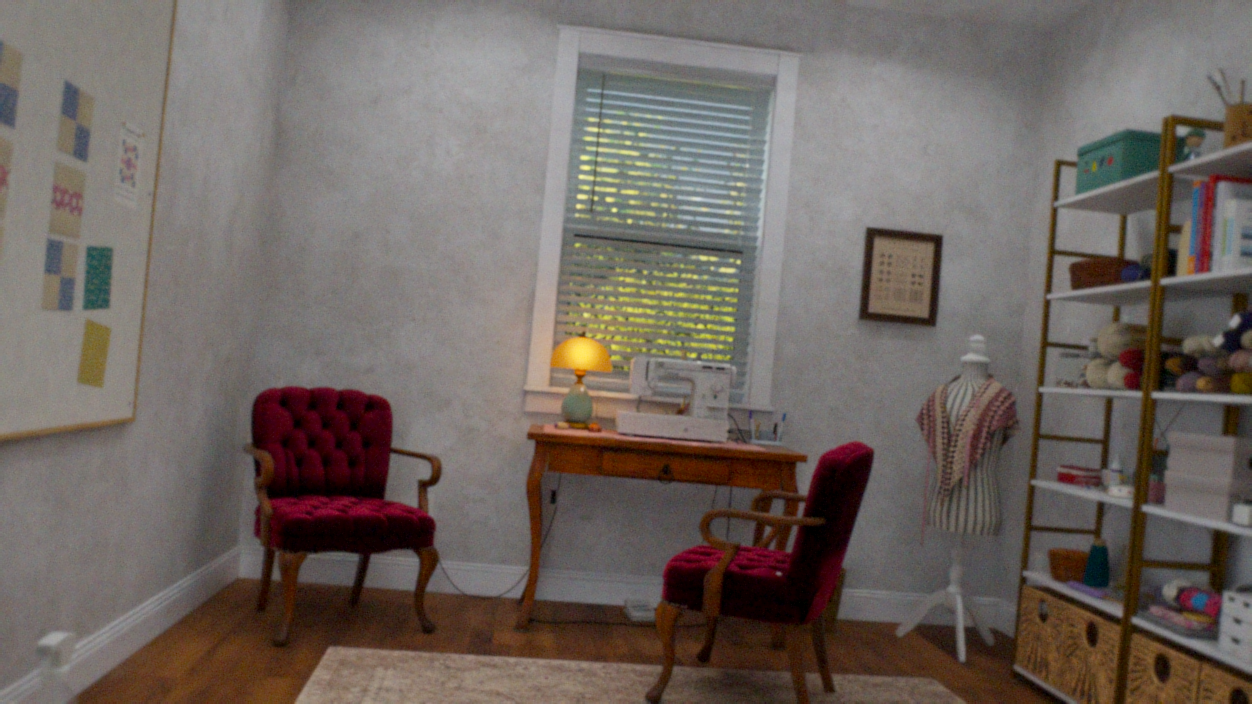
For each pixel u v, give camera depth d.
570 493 4.402
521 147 4.386
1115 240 3.904
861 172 4.530
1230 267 2.736
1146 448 3.017
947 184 4.568
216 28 3.399
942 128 4.567
